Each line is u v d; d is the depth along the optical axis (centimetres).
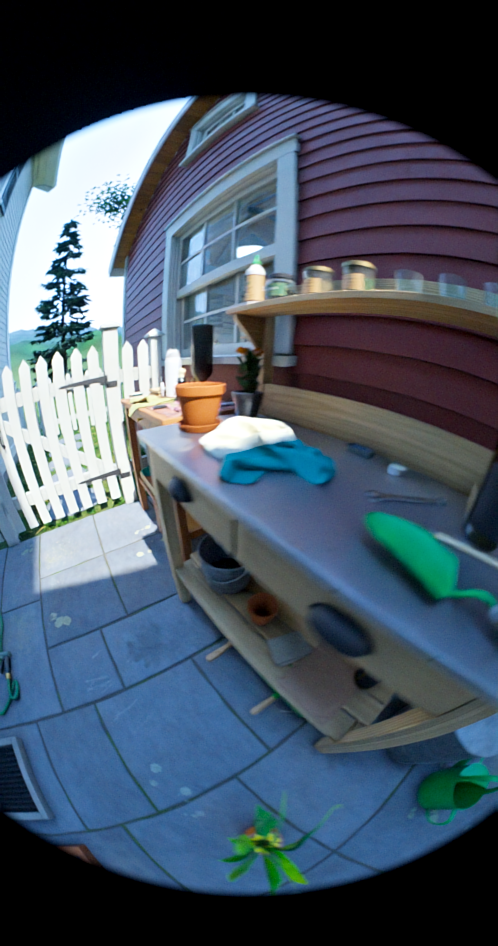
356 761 39.2
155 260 121.7
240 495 34.2
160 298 131.4
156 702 58.9
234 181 44.3
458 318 23.6
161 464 57.5
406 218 23.0
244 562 38.3
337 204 32.2
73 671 60.4
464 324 24.6
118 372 121.1
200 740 48.9
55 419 301.9
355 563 23.2
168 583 107.8
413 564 20.6
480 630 13.6
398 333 44.0
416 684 16.8
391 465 43.4
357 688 48.1
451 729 12.3
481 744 13.6
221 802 29.2
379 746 23.2
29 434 100.1
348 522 29.5
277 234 50.9
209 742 48.6
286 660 57.3
